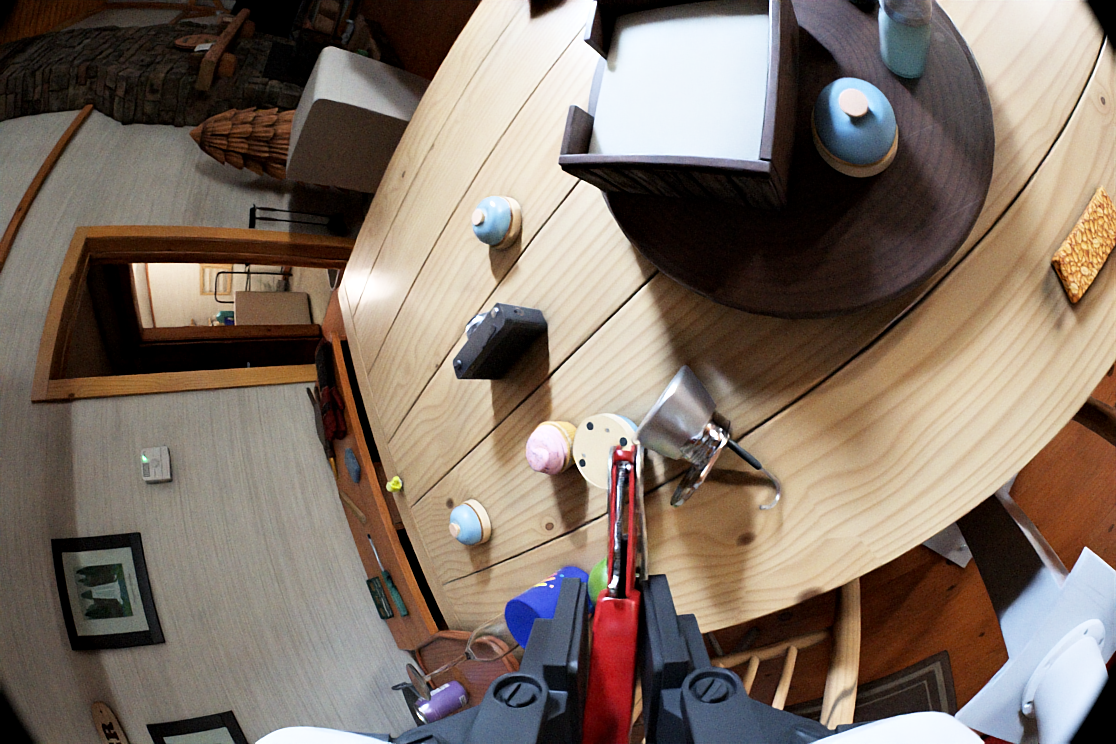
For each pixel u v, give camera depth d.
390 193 0.801
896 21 0.120
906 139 0.179
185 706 0.507
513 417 0.538
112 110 1.119
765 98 0.213
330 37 3.273
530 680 0.061
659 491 0.389
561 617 0.079
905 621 0.620
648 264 0.388
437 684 0.762
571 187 0.451
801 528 0.286
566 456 0.433
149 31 1.253
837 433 0.268
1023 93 0.091
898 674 0.584
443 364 0.655
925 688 0.495
